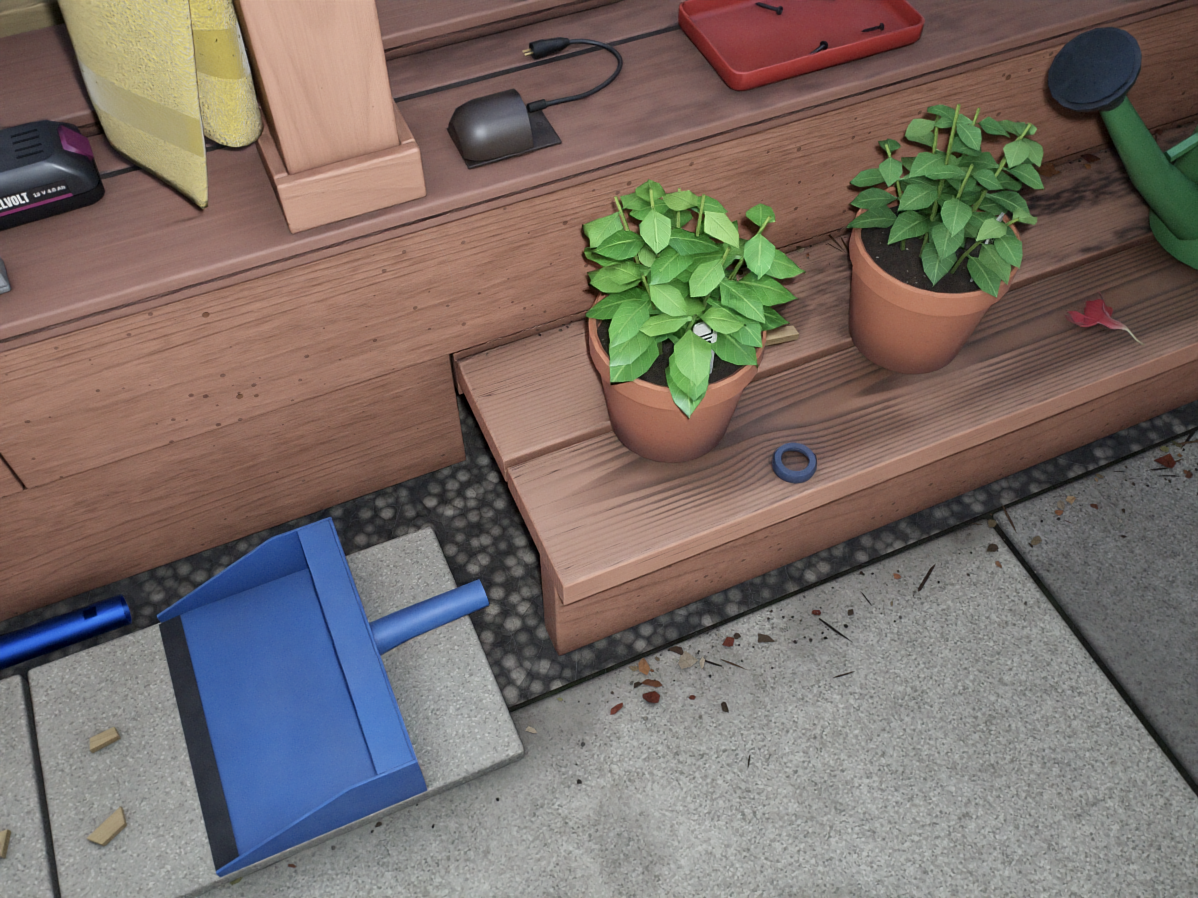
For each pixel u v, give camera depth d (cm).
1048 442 120.3
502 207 95.1
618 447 101.2
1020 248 90.9
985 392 105.3
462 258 97.8
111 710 104.6
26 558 105.0
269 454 108.0
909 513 119.3
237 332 93.5
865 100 100.9
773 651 110.8
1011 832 100.5
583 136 94.0
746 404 104.2
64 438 94.5
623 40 102.3
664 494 98.2
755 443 101.6
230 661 107.2
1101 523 119.9
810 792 102.5
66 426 93.6
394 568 113.8
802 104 97.9
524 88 97.8
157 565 114.0
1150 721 107.0
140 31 69.9
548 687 108.7
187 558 116.9
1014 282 114.1
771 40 101.7
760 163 104.5
